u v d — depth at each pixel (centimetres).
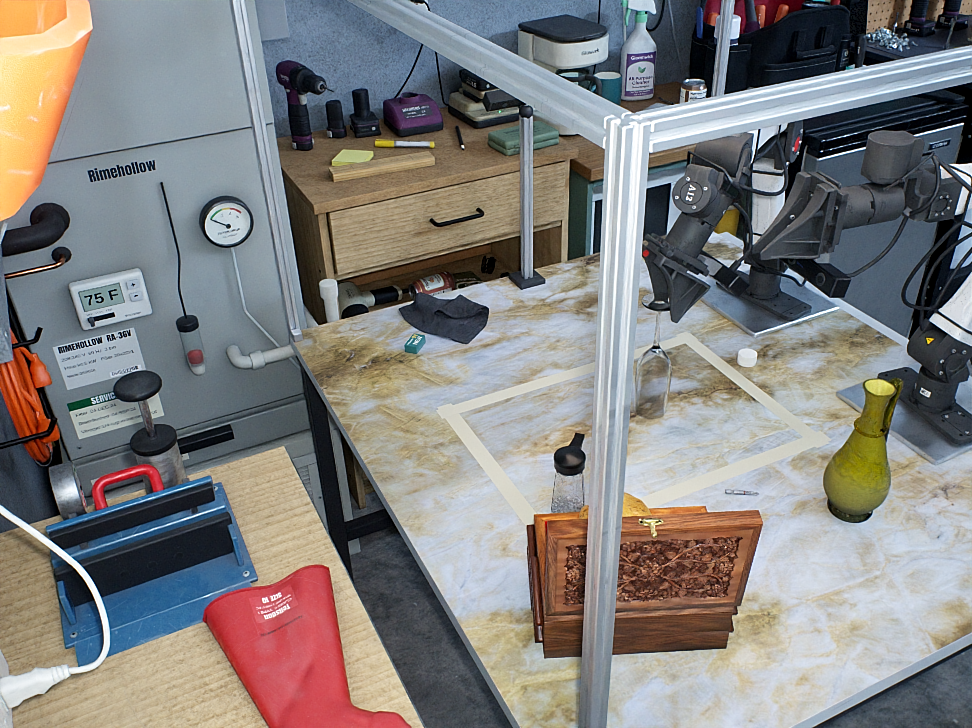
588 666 81.5
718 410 154.8
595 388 64.8
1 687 76.0
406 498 138.6
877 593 120.4
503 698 108.8
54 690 92.6
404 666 202.1
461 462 145.3
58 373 175.9
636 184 55.3
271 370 197.1
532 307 185.6
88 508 115.4
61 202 160.7
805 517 132.7
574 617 109.2
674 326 177.9
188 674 93.8
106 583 101.2
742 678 110.0
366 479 240.9
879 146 118.8
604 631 78.4
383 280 260.6
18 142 20.4
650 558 100.1
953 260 289.0
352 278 256.8
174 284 177.6
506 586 123.3
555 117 59.6
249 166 172.7
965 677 195.5
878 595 120.1
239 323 188.1
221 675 93.6
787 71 236.7
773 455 144.5
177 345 184.2
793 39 234.9
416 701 194.5
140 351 181.2
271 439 205.1
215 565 105.7
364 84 233.8
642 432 150.4
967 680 194.9
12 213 21.9
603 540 71.2
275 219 165.2
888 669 110.5
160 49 154.6
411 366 168.8
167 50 155.1
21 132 20.3
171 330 182.0
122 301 171.7
